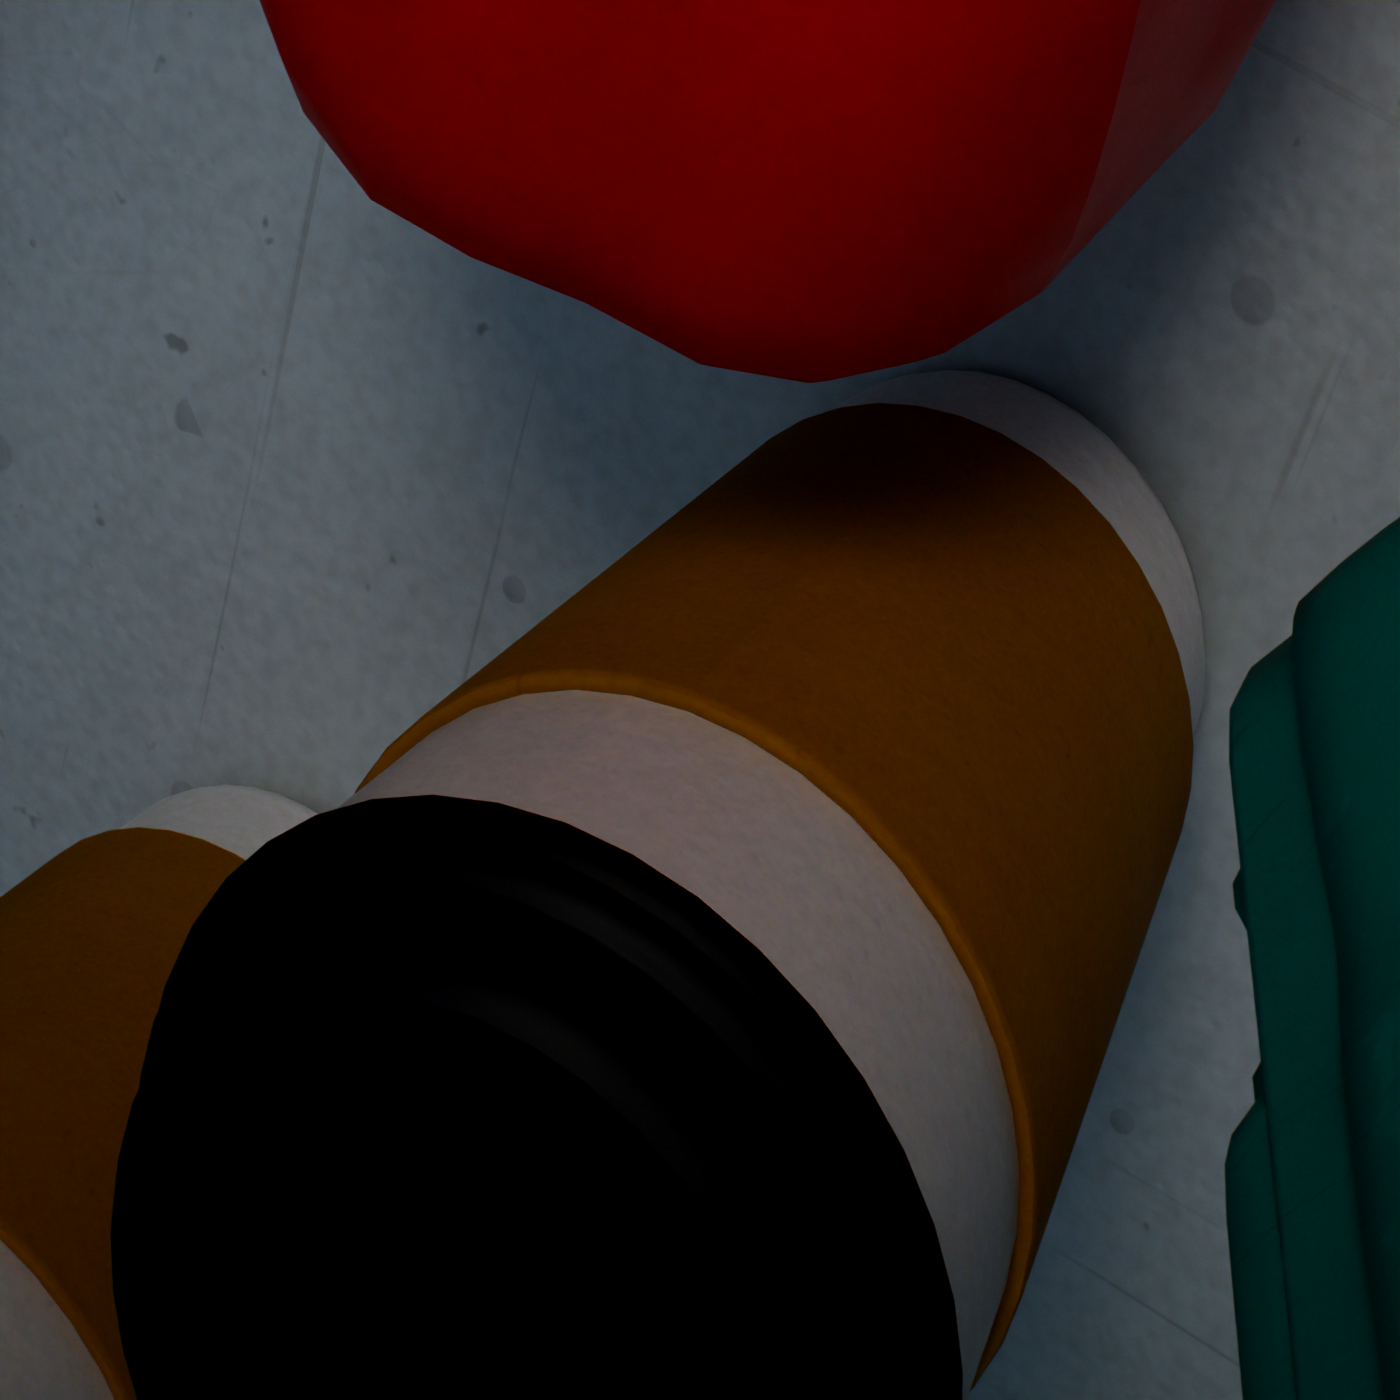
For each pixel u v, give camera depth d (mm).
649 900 254
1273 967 112
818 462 315
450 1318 261
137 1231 268
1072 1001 287
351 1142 260
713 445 357
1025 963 280
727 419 355
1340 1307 100
